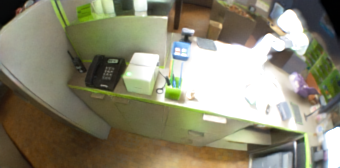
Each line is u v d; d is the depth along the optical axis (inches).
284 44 9.87
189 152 50.71
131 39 19.84
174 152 51.19
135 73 18.75
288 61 55.47
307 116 14.96
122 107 28.34
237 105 20.13
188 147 51.91
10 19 64.98
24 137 53.98
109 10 17.05
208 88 22.25
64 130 57.60
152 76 18.90
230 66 25.66
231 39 92.86
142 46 20.90
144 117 30.85
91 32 19.30
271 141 30.61
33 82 15.49
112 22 16.88
